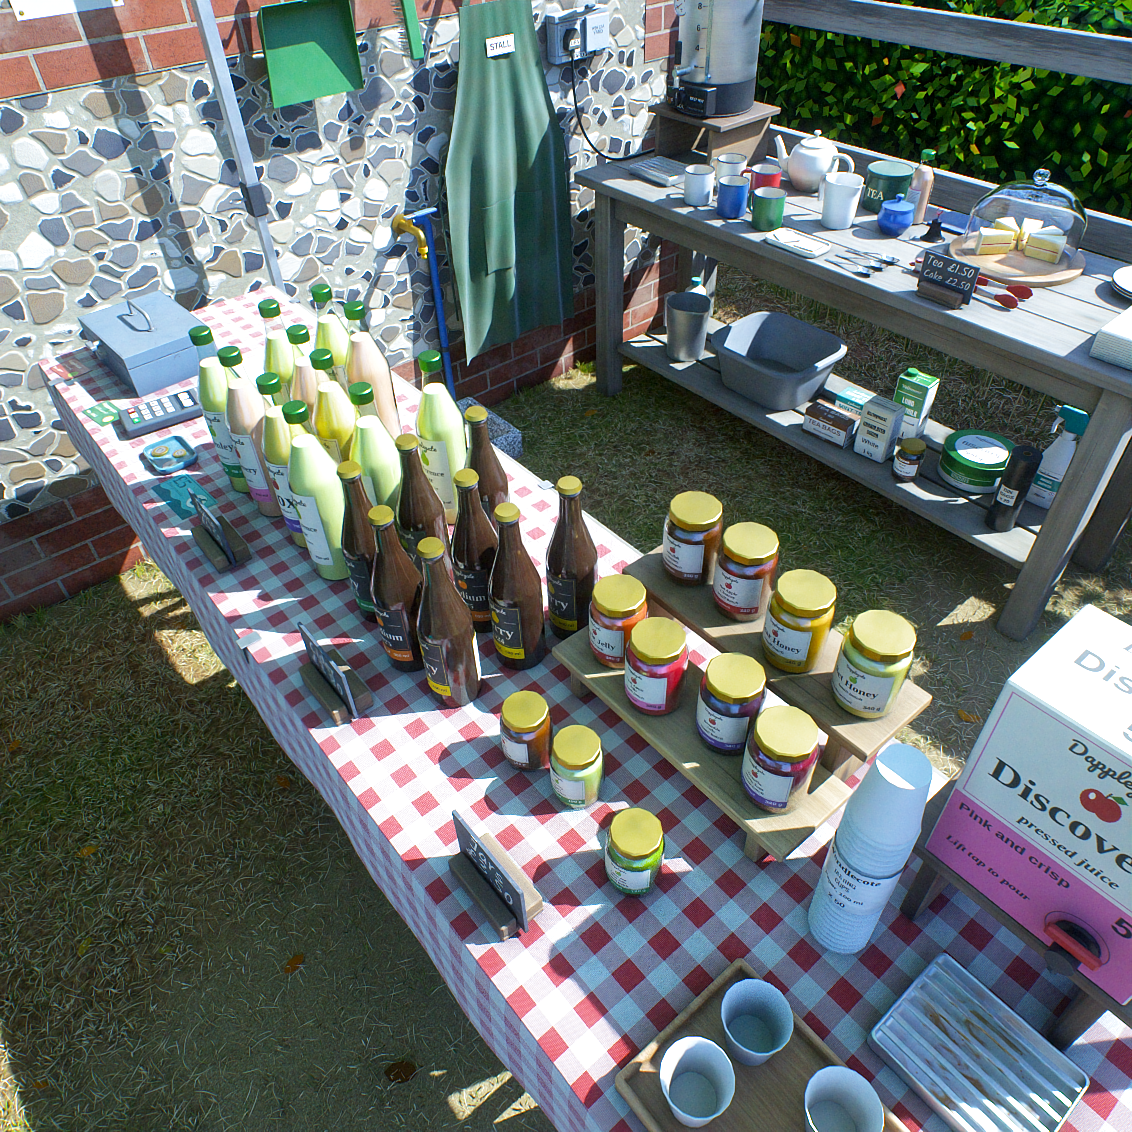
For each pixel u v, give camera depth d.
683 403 3.018
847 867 0.764
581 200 2.830
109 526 2.357
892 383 3.069
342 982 1.602
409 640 1.110
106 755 1.990
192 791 1.909
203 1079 1.489
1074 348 1.735
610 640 1.025
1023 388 2.785
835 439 2.451
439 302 2.647
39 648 2.260
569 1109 0.819
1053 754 0.639
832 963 0.856
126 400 1.701
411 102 2.290
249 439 1.302
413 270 2.559
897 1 2.881
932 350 3.236
